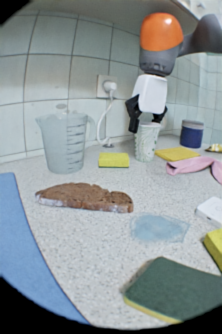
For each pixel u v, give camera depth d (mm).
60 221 223
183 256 173
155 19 333
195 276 113
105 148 592
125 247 191
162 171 434
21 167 380
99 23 462
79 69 485
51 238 185
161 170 440
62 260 153
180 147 627
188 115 1029
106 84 542
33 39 338
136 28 545
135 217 254
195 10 346
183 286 103
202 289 95
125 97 651
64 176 367
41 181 330
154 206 286
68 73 465
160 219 250
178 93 891
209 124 1206
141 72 667
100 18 446
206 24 290
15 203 227
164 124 789
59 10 335
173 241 202
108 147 597
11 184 280
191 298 87
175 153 547
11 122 385
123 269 154
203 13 383
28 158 445
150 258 173
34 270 118
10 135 392
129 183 363
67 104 500
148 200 304
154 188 348
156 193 329
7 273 95
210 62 1065
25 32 307
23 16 270
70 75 472
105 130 634
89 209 258
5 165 376
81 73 495
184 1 301
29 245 153
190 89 974
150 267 130
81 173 391
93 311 91
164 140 764
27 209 232
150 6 346
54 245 174
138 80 426
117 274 146
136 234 216
